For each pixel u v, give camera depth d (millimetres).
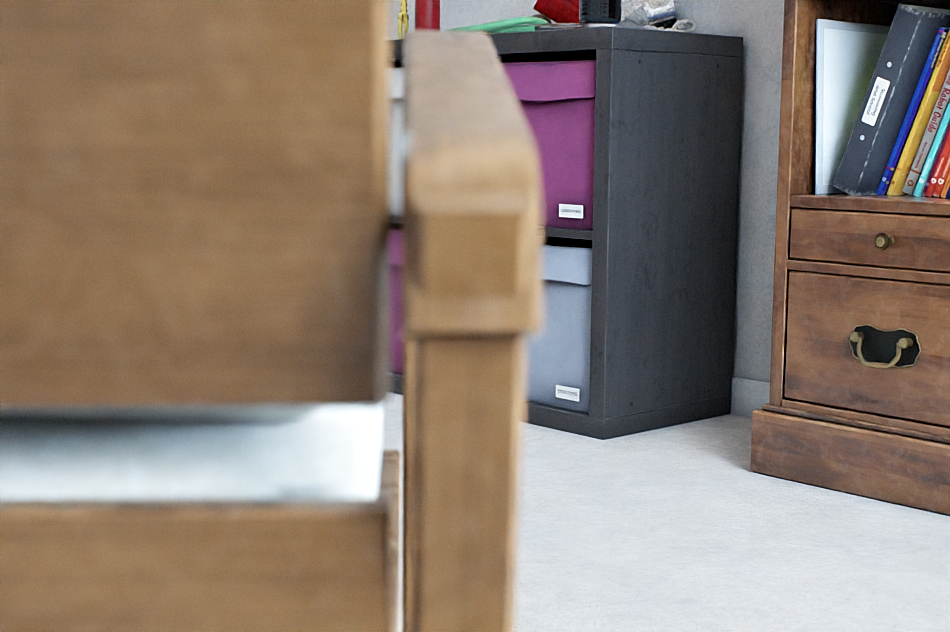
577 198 2712
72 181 623
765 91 2843
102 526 677
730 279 2902
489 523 666
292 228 638
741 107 2889
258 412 763
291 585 685
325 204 633
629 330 2706
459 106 734
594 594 1799
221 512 680
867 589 1829
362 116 613
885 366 2234
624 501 2249
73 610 681
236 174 624
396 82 3063
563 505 2222
